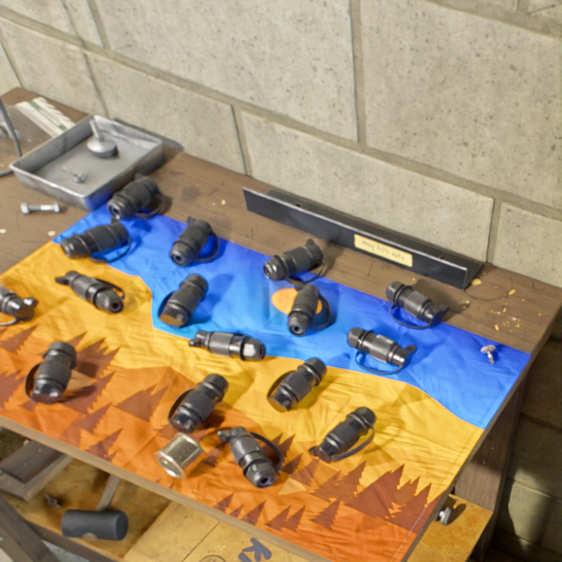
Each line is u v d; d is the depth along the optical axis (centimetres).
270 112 105.9
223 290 100.5
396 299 98.2
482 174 97.4
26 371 90.1
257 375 92.1
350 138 102.4
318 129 104.3
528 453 138.2
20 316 93.2
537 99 87.1
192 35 102.0
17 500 145.3
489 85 88.4
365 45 91.7
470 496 149.2
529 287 104.7
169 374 91.3
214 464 83.9
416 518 81.2
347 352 95.3
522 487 147.9
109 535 137.7
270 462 82.0
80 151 115.1
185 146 117.5
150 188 108.2
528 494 148.6
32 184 108.6
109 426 86.2
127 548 140.5
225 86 105.6
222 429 86.9
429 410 90.4
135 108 116.4
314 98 100.3
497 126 91.7
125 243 104.5
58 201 108.7
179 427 84.8
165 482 82.1
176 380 90.8
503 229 102.3
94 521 137.2
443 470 85.2
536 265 104.5
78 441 84.7
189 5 99.0
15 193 109.0
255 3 94.4
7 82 125.0
